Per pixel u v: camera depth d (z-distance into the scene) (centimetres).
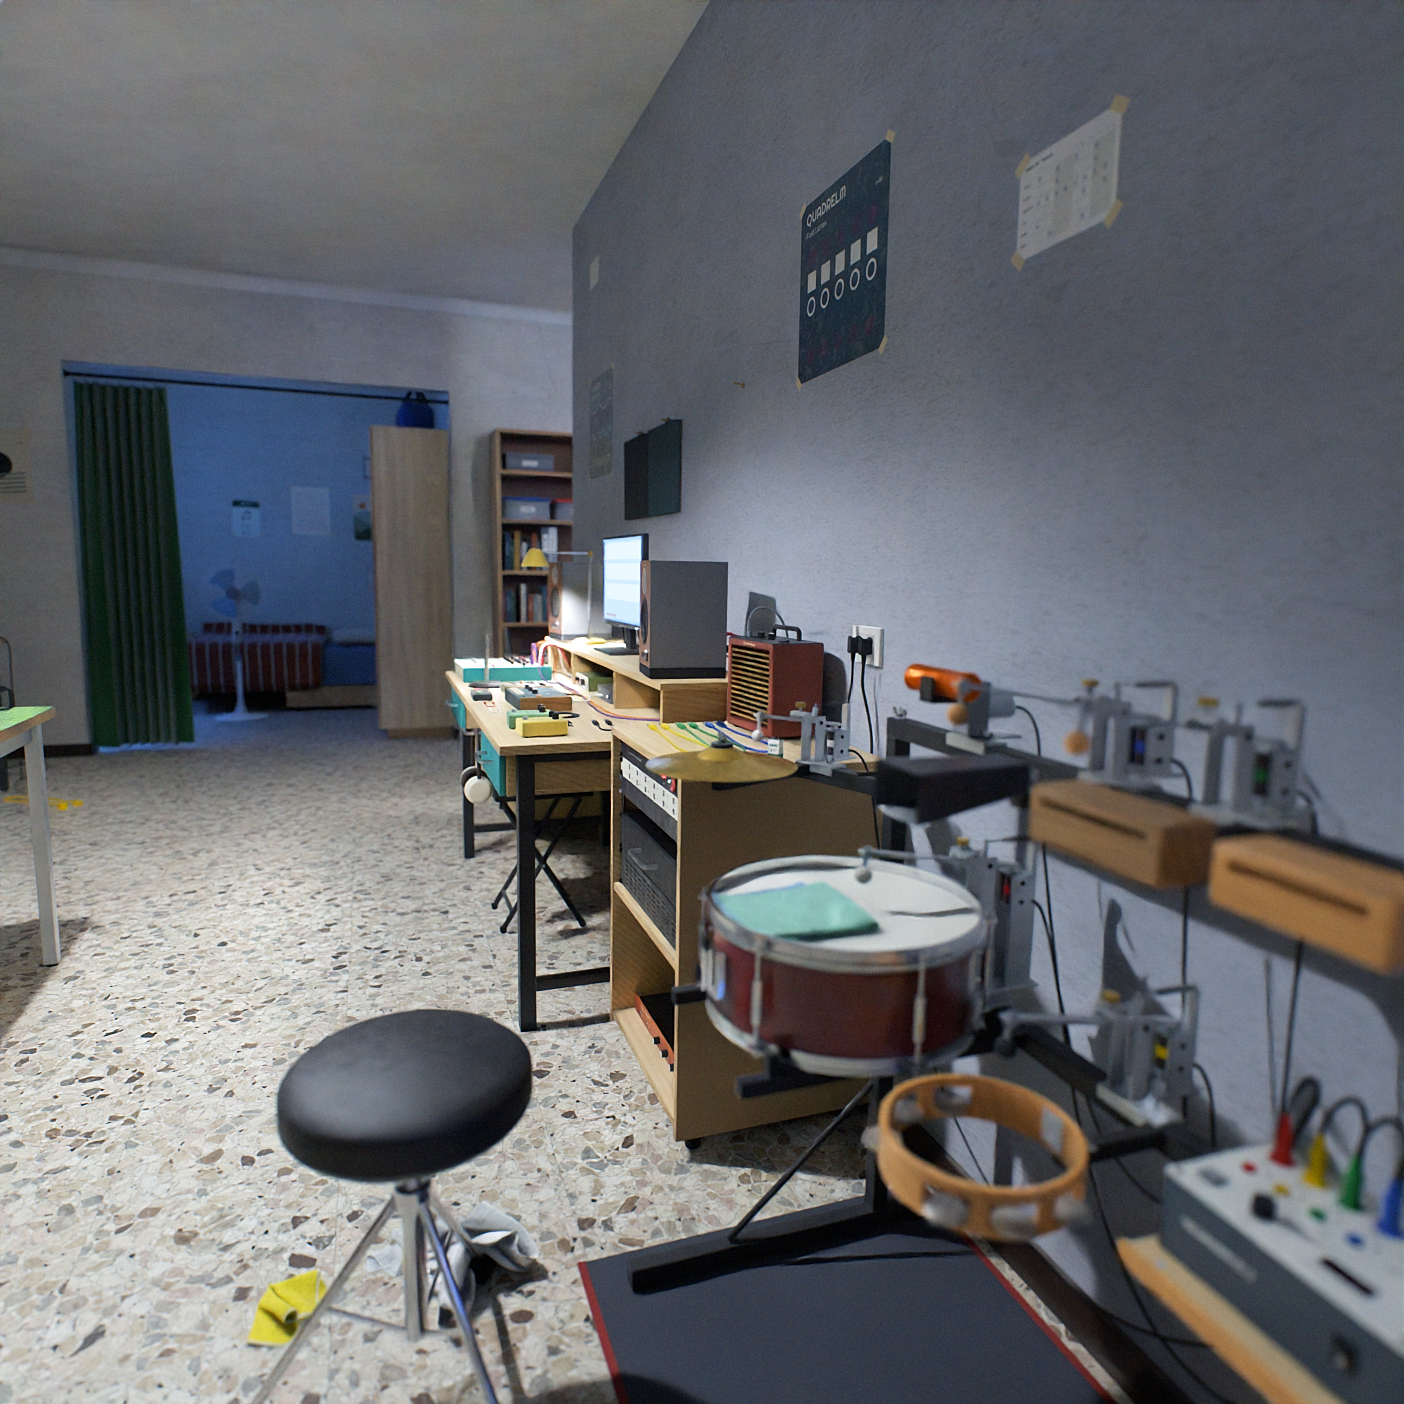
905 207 176.8
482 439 596.0
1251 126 108.0
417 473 599.2
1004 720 153.7
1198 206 115.2
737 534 262.4
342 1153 107.3
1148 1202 127.7
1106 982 133.8
